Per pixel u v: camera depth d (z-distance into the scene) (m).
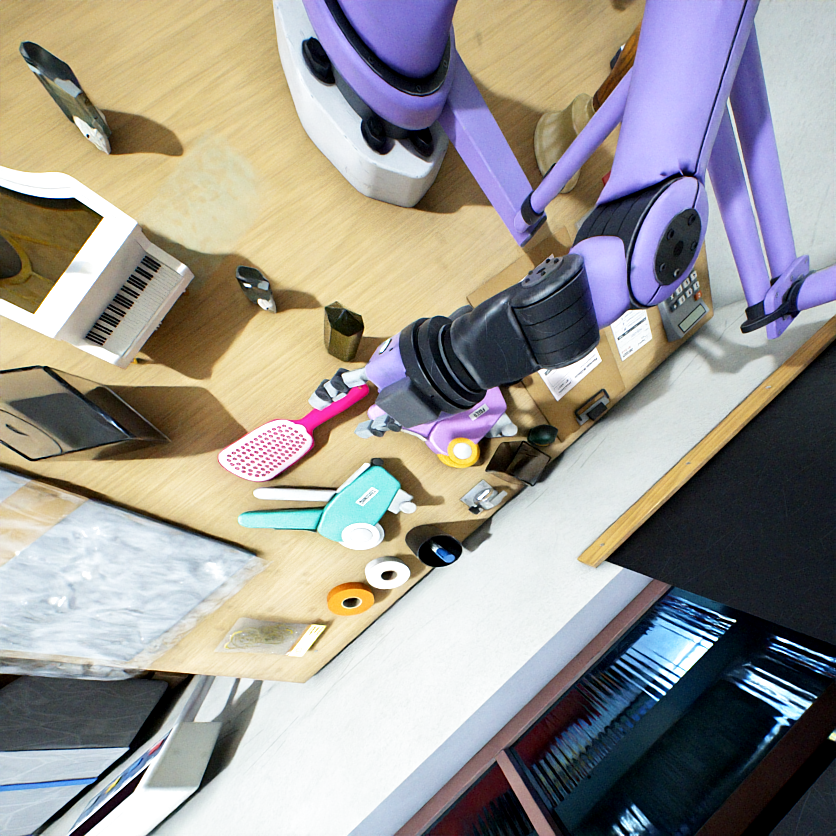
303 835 0.337
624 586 0.364
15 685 0.804
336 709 0.465
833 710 0.231
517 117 0.343
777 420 0.359
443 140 0.293
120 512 0.307
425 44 0.215
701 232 0.127
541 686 0.376
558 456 0.638
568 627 0.340
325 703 0.494
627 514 0.375
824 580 0.225
